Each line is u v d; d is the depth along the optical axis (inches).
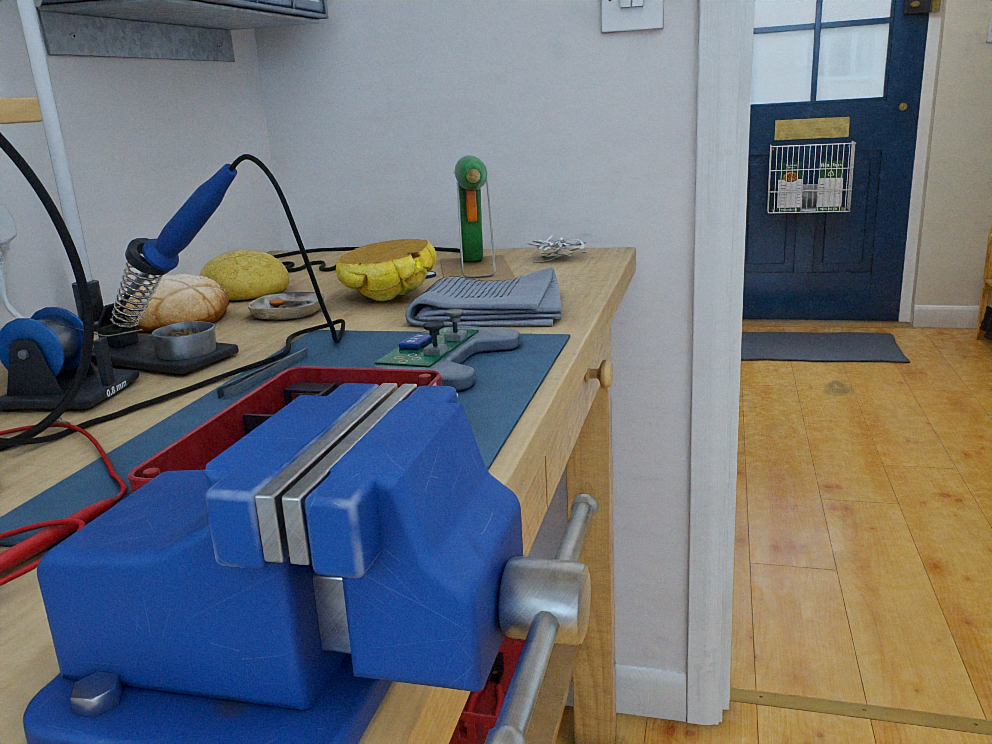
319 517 10.42
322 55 52.61
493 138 51.51
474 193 44.31
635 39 47.81
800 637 68.68
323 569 10.65
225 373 29.43
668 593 58.05
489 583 11.83
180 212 28.98
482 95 50.89
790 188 145.51
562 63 49.18
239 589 11.85
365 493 10.59
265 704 12.46
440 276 44.41
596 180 50.73
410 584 11.18
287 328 35.81
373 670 11.79
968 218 142.09
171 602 12.24
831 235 150.70
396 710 13.81
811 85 144.27
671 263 51.12
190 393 28.29
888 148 144.06
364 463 11.29
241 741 11.88
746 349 141.01
